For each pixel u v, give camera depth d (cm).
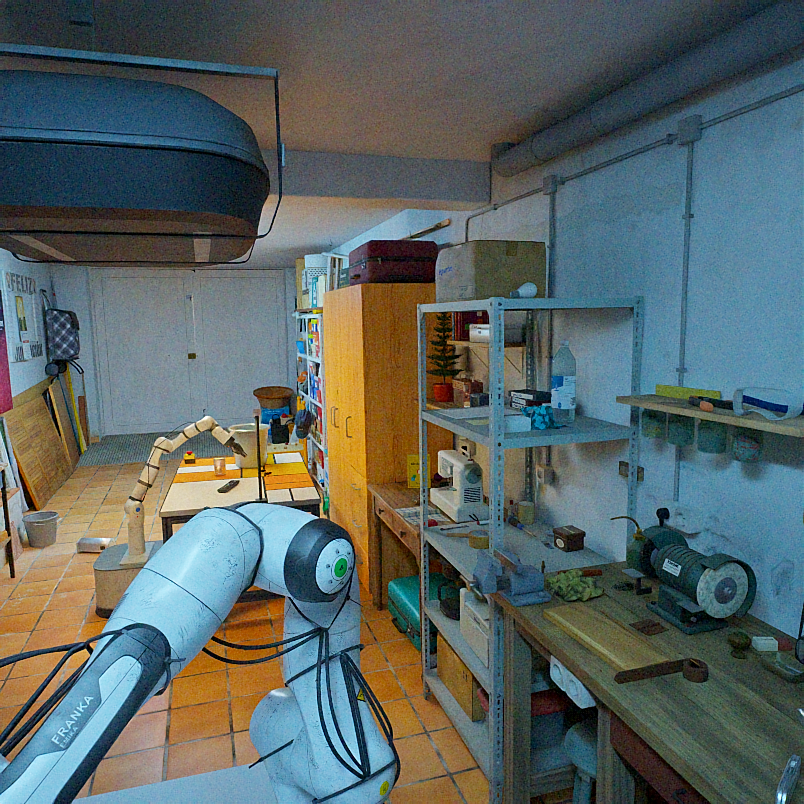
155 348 896.1
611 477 239.3
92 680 58.4
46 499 620.3
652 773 135.0
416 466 359.7
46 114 119.2
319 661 80.7
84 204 124.6
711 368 189.1
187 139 126.6
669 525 203.8
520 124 258.0
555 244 267.1
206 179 131.1
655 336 211.6
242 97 221.4
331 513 487.6
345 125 255.1
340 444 439.1
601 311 239.2
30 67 192.0
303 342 677.5
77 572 444.4
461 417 249.2
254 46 180.8
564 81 212.0
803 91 155.7
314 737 85.7
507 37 178.1
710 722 131.1
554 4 159.9
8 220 129.7
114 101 123.5
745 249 174.9
